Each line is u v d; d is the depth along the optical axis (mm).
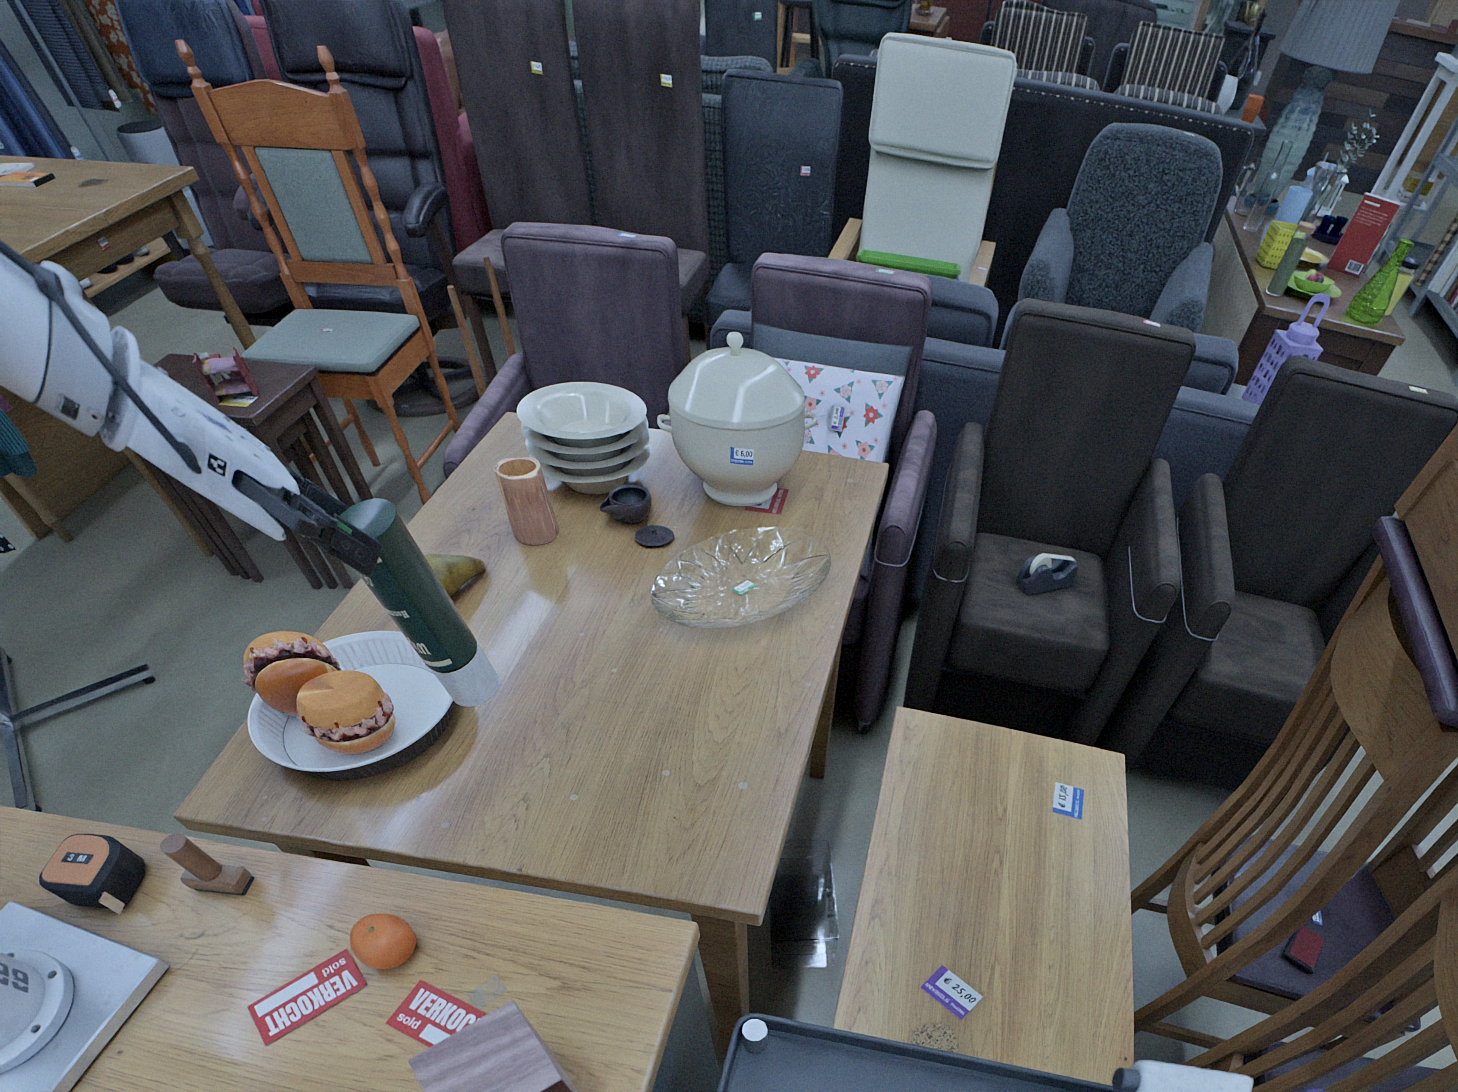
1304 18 1991
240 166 1633
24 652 1895
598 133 2003
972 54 1827
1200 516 1372
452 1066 400
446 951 527
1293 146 2247
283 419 1687
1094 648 1445
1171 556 1284
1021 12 2899
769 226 2243
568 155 2058
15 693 1823
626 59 1852
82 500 2216
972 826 1279
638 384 1452
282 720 802
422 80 1979
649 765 799
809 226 2231
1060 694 1663
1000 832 1278
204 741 1773
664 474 1073
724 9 2985
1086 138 2121
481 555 959
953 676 1677
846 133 2220
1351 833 771
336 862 557
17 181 1595
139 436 367
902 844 1251
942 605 1408
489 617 900
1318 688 900
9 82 2372
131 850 553
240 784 762
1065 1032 1116
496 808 762
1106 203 2103
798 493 1067
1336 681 757
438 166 2130
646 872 735
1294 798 911
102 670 1874
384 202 2196
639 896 732
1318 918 1138
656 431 1133
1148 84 3005
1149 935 1668
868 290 1235
